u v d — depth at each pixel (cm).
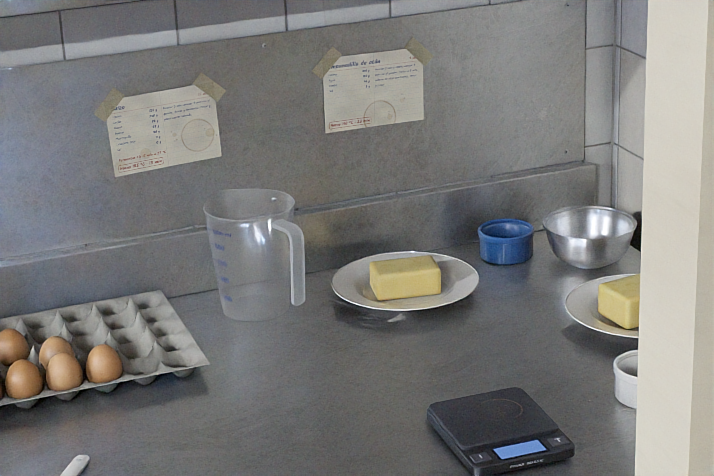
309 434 175.1
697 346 53.4
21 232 204.0
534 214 228.7
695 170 51.3
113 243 208.0
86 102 201.2
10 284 203.8
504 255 217.4
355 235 219.4
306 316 205.1
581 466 166.0
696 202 51.6
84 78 200.1
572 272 215.0
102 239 208.3
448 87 219.0
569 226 222.0
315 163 215.6
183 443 174.4
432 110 219.3
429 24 214.7
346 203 218.6
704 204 51.5
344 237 218.9
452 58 217.7
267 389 185.9
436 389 184.0
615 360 179.6
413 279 207.0
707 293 52.7
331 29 209.8
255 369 191.1
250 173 212.7
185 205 210.9
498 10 217.7
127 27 200.3
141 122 204.6
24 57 196.9
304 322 203.4
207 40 204.7
